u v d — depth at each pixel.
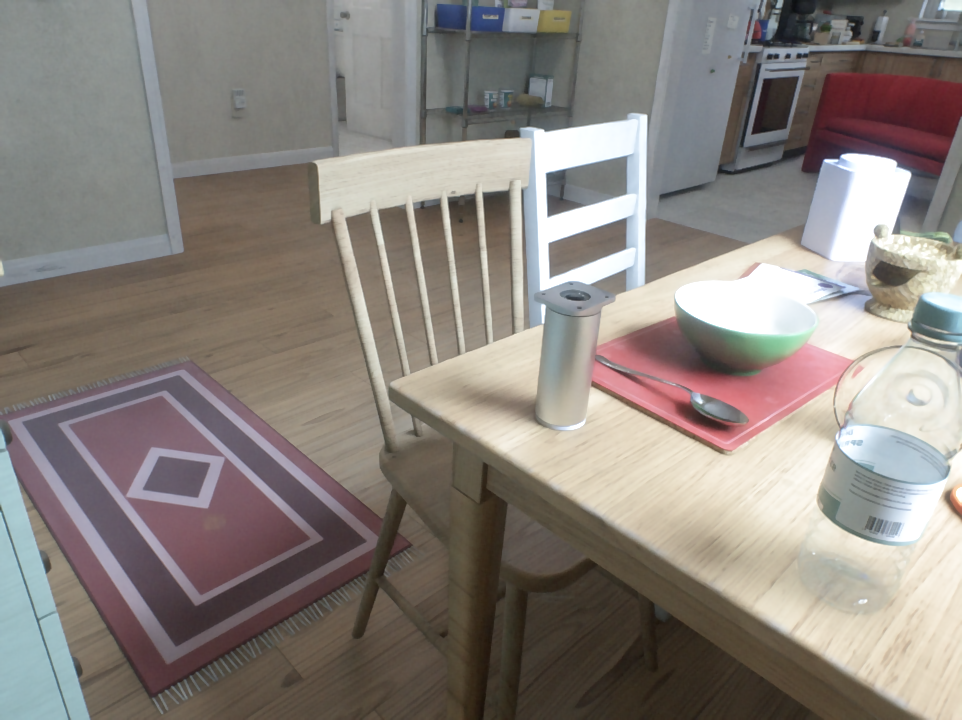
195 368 2.241
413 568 1.515
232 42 4.369
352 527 1.614
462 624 0.855
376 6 5.525
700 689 1.284
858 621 0.467
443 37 3.804
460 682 0.904
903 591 0.494
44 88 2.629
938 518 0.569
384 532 1.193
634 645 1.364
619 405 0.703
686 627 1.411
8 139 2.609
